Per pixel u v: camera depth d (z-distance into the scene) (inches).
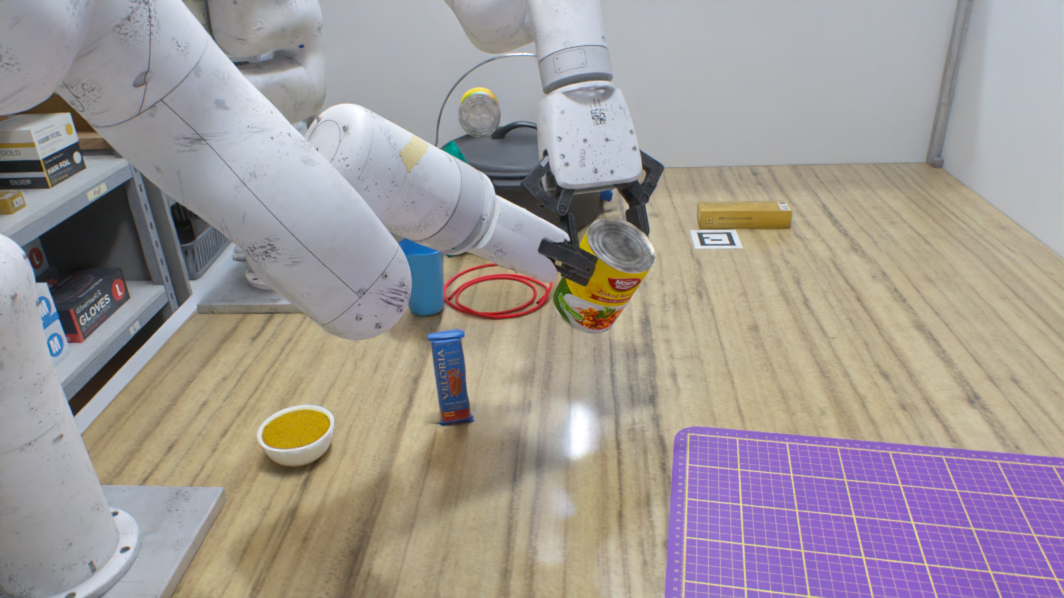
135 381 37.65
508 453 31.45
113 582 25.15
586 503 28.64
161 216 76.02
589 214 51.90
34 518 23.14
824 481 28.90
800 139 61.22
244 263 48.15
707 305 41.84
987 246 46.86
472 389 35.70
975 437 30.90
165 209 75.63
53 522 23.57
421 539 27.40
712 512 27.75
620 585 25.15
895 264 45.23
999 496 27.71
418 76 60.94
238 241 17.52
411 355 38.64
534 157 49.18
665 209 54.77
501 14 29.33
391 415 34.17
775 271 45.15
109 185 68.37
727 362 36.71
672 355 37.50
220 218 17.28
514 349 38.70
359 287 19.19
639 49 58.83
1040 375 34.50
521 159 49.01
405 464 31.13
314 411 32.53
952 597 23.90
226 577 26.21
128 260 78.64
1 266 20.64
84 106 15.87
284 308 43.14
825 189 56.90
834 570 25.10
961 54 56.62
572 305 31.69
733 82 59.50
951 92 57.94
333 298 18.89
